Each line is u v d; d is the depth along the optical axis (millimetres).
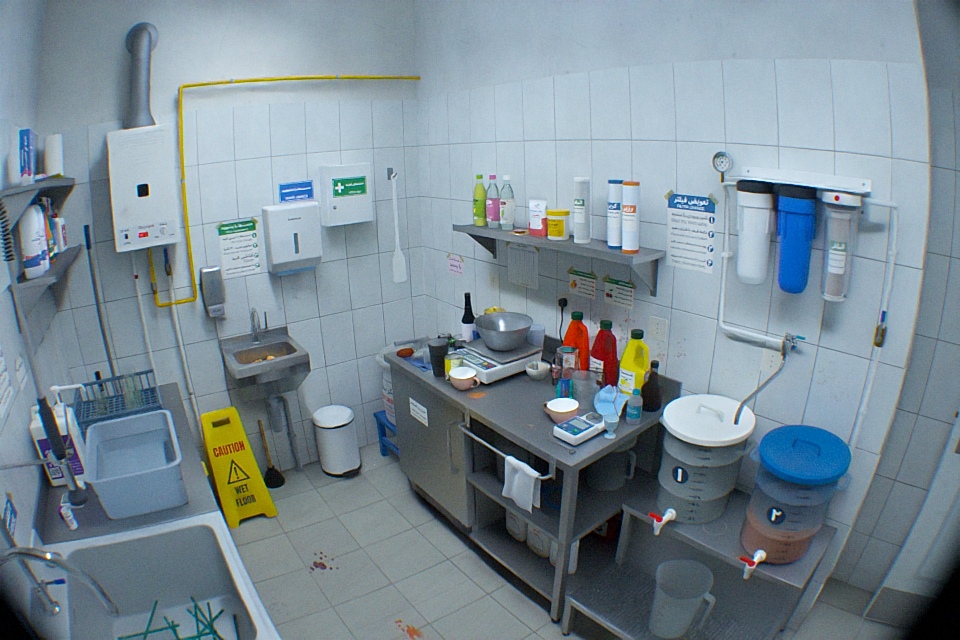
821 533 1292
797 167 1348
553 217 2076
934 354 1256
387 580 2029
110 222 2102
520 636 1684
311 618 1752
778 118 1367
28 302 1282
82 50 1818
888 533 1374
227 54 2316
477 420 2063
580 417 1760
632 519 1712
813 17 1169
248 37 2361
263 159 2552
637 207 1769
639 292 1962
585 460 1551
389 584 2004
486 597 1924
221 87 2338
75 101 1863
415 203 3151
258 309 2671
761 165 1455
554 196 2256
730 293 1630
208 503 1227
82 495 729
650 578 1647
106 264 2118
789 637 1356
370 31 2769
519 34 2244
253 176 2536
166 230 2132
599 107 1961
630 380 1890
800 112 1297
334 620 1756
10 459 872
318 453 3014
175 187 2133
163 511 1154
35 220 1288
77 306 2039
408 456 2504
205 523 1140
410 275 3216
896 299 1118
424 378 2196
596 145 2013
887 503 1401
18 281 1255
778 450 1297
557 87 2120
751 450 1605
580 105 2039
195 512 1177
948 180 1141
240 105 2422
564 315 2324
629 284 1995
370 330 3109
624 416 1788
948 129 1098
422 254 3241
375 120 2897
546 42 2122
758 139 1444
